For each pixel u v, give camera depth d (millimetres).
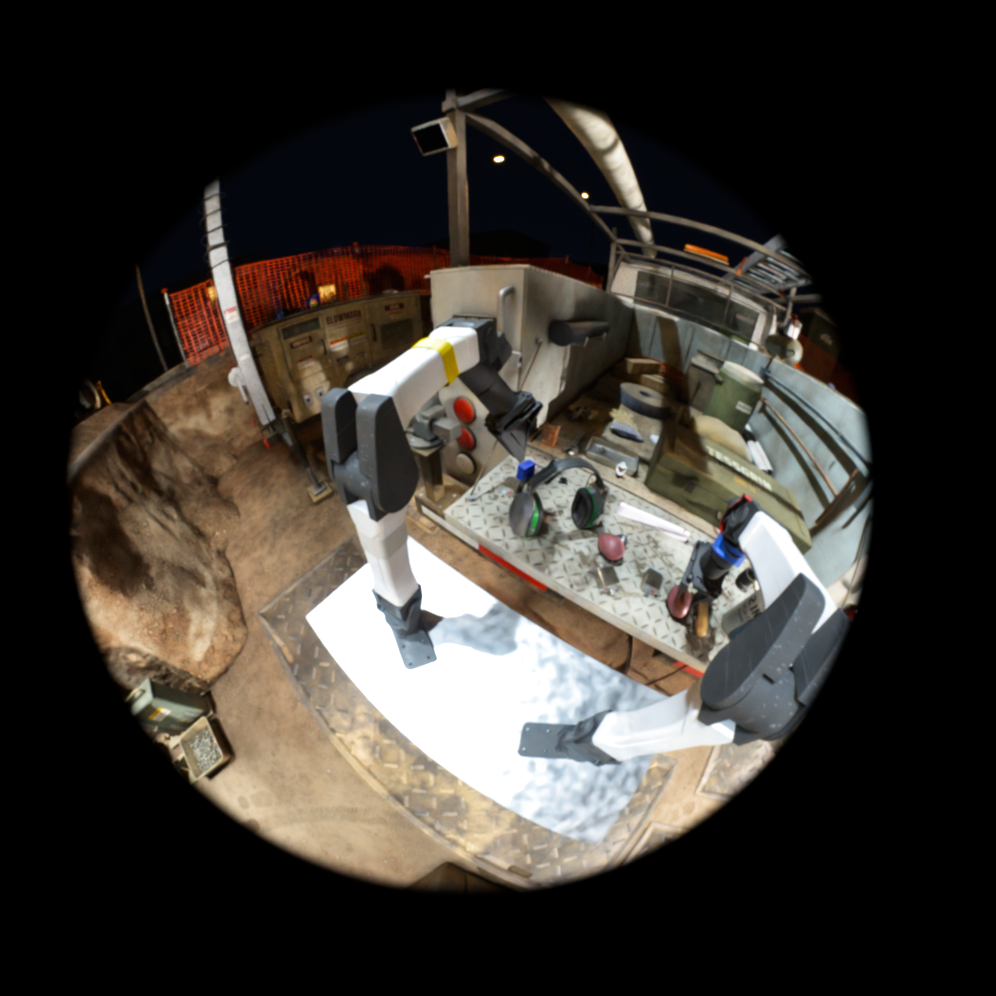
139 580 573
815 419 434
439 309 738
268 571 1410
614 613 462
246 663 932
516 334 640
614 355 1781
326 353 1774
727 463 609
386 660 436
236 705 732
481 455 1043
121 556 511
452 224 528
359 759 692
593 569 546
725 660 112
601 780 234
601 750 211
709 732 92
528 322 611
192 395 1950
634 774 226
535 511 550
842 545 221
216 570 1237
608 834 345
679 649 373
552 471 504
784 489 508
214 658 817
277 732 699
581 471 805
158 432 1491
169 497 1243
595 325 848
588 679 393
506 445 446
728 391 892
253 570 1401
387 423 212
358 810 491
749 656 89
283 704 822
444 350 272
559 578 536
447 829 464
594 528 634
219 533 1524
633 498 709
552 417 1073
